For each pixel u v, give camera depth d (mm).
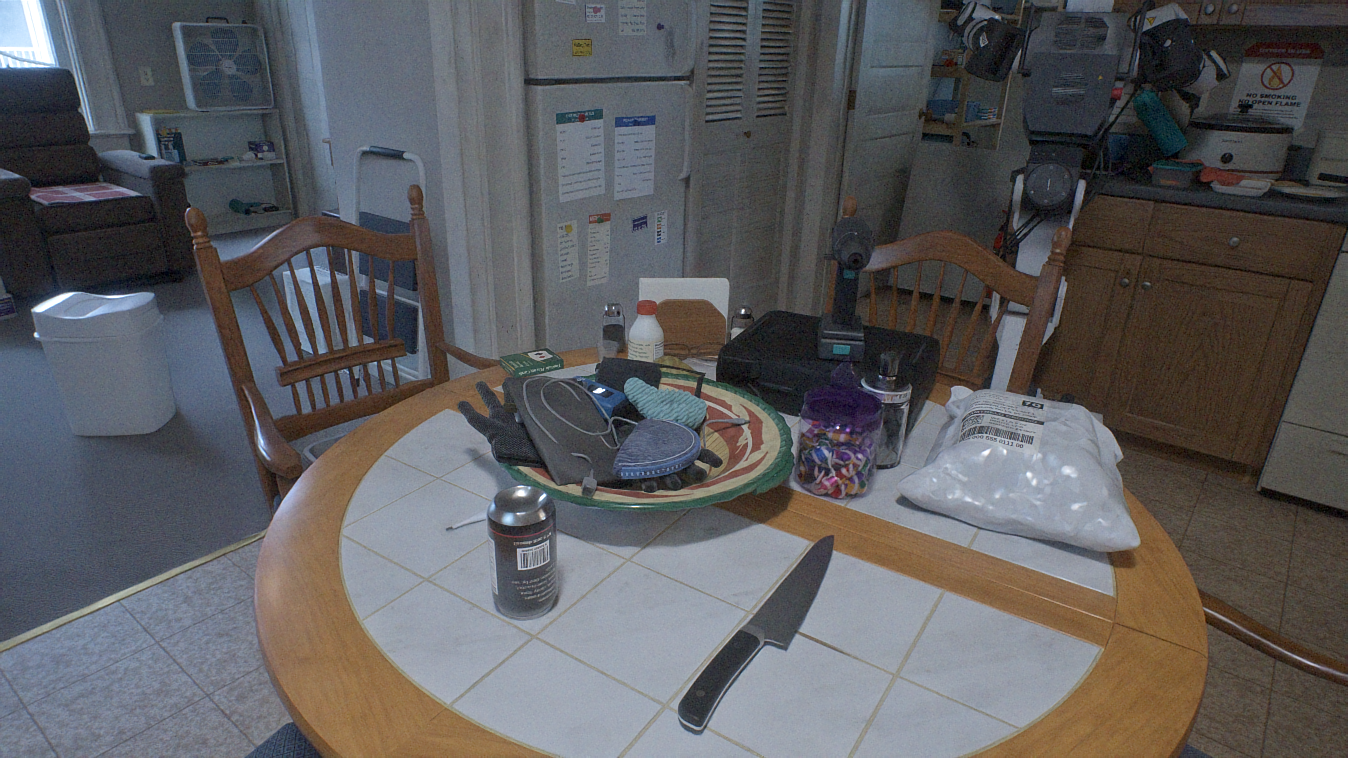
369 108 2805
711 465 946
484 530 936
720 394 1150
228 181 5583
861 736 673
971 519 960
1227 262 2416
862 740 670
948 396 1331
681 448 936
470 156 2404
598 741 660
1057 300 2429
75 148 4338
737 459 1002
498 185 2474
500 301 2603
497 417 1004
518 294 2649
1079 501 915
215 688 1706
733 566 885
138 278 4441
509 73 2391
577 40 2522
